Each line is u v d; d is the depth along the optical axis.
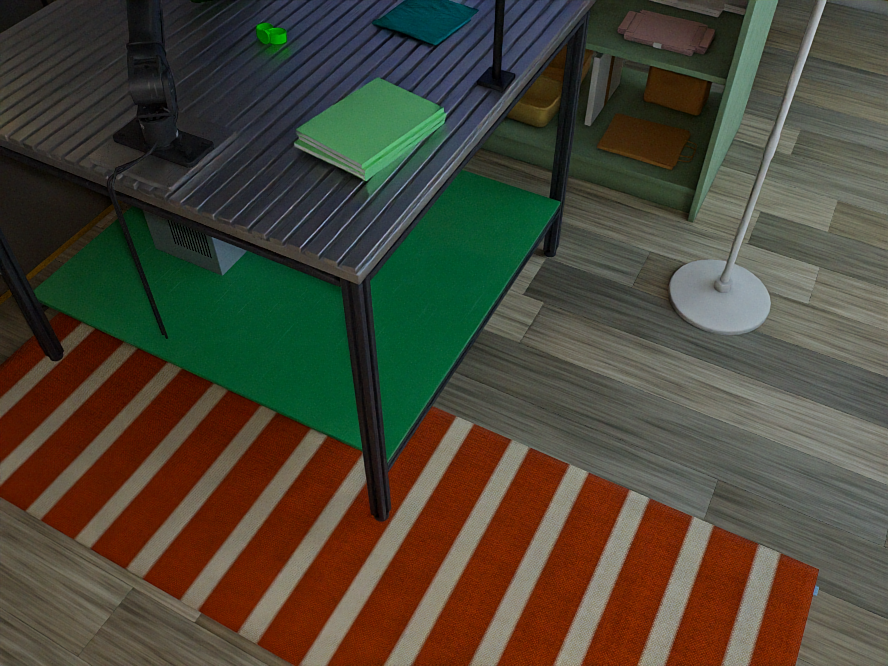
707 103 2.982
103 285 2.221
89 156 1.557
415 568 1.930
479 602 1.876
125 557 1.944
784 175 2.901
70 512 2.021
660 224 2.729
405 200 1.471
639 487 2.076
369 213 1.448
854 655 1.796
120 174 1.521
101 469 2.105
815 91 3.251
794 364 2.338
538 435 2.180
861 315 2.461
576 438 2.174
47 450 2.142
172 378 2.300
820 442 2.164
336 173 1.521
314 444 2.157
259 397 1.974
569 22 1.905
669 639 1.818
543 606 1.869
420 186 1.496
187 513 2.023
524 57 1.786
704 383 2.293
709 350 2.372
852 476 2.096
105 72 1.750
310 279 2.235
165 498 2.051
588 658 1.792
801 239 2.682
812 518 2.018
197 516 2.018
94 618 1.853
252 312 2.155
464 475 2.094
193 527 1.998
